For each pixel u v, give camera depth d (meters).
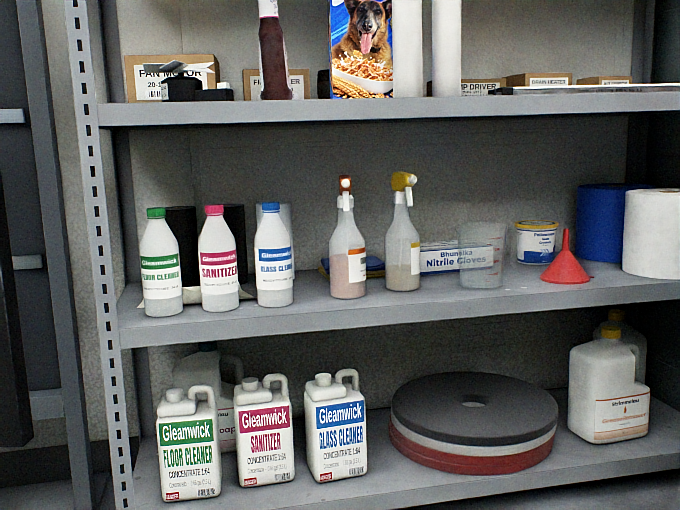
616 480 1.666
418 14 1.347
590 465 1.553
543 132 1.864
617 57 1.870
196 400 1.464
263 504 1.427
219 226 1.354
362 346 1.865
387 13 1.454
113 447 1.311
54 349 1.537
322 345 1.841
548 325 1.974
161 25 1.613
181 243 1.570
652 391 1.989
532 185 1.885
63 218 1.476
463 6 1.755
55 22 1.565
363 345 1.865
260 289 1.396
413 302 1.402
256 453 1.478
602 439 1.642
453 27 1.393
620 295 1.489
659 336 1.940
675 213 1.511
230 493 1.476
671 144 1.836
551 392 1.983
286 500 1.439
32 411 1.513
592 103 1.394
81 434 1.544
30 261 1.482
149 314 1.351
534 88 1.415
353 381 1.530
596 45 1.851
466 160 1.832
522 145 1.858
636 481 1.659
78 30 1.168
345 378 1.872
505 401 1.696
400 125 1.777
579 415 1.678
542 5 1.799
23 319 1.512
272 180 1.733
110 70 1.603
